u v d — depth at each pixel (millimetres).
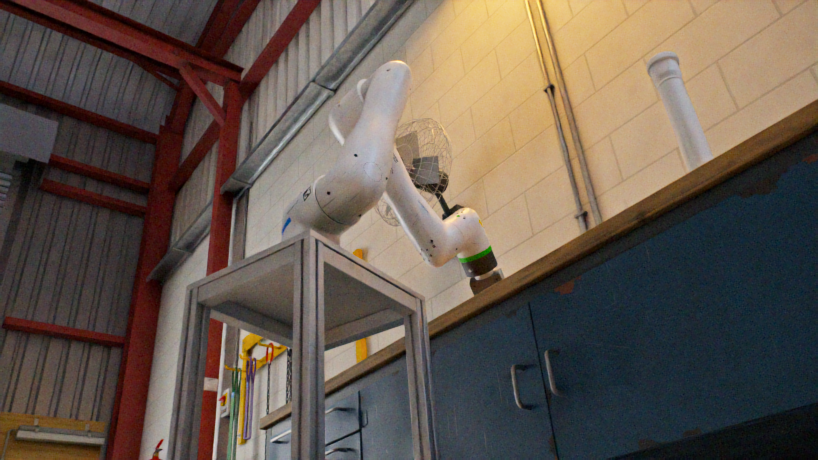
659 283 1156
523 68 2694
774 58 1806
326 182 1406
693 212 1151
